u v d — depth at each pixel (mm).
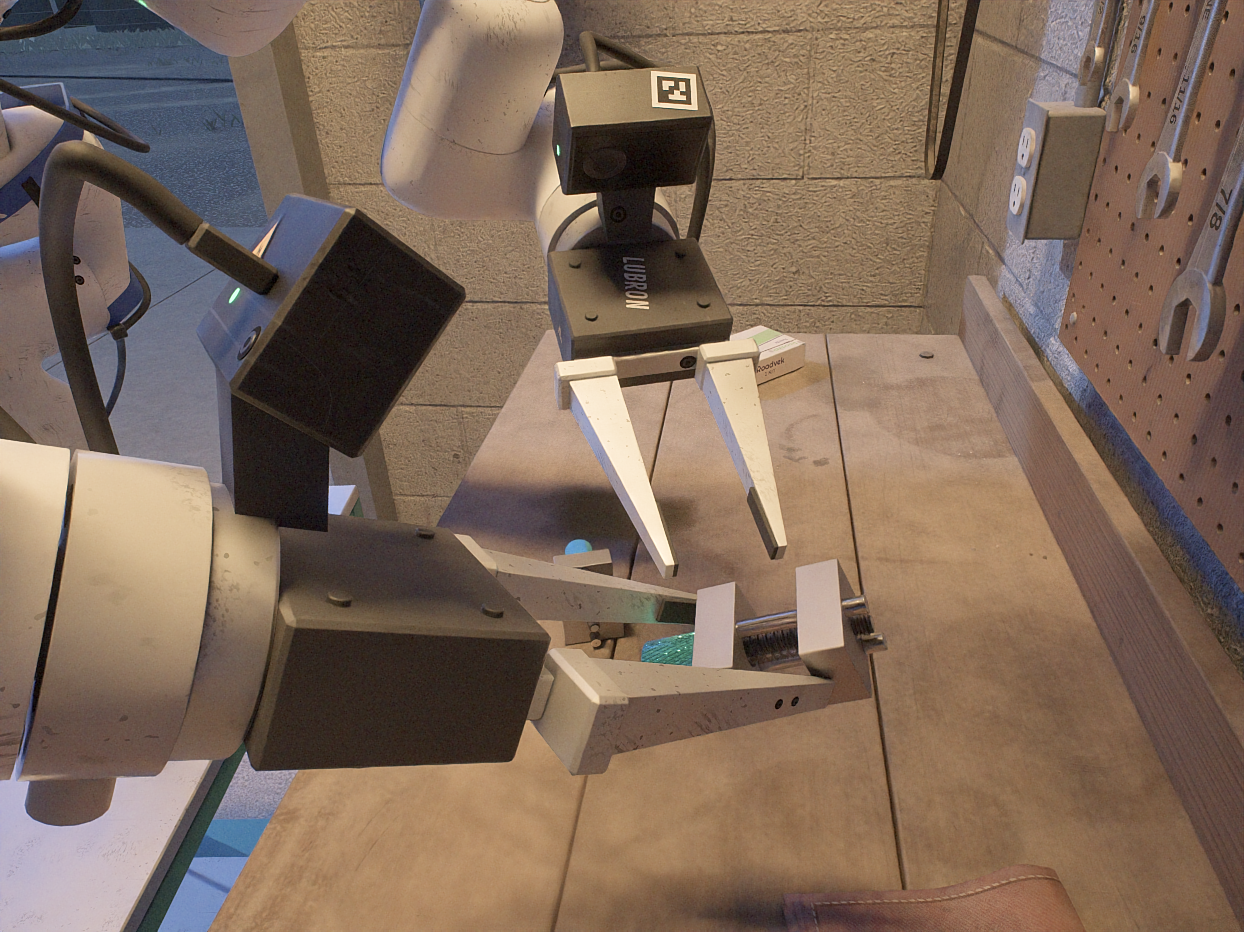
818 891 426
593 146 389
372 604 214
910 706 525
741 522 699
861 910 408
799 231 1383
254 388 180
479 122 470
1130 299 578
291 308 179
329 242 180
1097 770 479
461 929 417
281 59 1298
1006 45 993
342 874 445
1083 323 659
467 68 449
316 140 1409
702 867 440
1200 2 499
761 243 1401
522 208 522
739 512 711
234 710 198
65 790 209
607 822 465
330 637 198
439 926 419
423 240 1479
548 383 937
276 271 192
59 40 18034
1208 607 515
